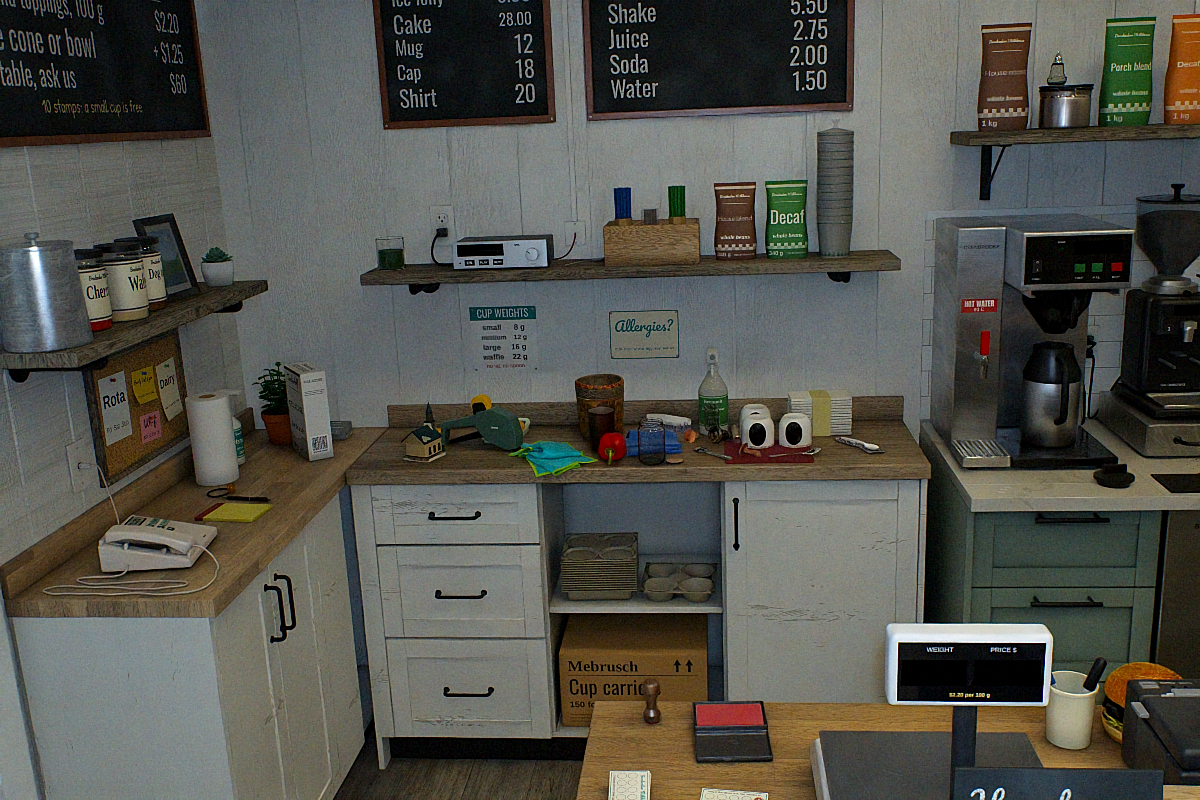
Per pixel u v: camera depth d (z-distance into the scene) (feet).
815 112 10.201
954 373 9.582
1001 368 9.992
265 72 10.554
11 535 7.566
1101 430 10.279
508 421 10.169
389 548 10.120
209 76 10.610
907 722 5.514
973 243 9.296
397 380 11.198
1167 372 9.789
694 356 10.866
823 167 9.827
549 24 10.172
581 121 10.406
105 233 8.806
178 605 7.342
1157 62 9.839
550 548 10.379
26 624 7.495
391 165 10.666
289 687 8.725
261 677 8.251
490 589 10.157
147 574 7.776
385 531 10.082
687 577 10.447
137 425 9.162
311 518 9.081
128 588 7.520
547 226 10.678
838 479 9.517
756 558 9.854
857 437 10.270
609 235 9.992
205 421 9.517
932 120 10.127
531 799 10.134
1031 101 10.033
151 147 9.555
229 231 10.969
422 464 10.015
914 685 3.925
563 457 9.930
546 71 10.278
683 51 10.152
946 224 9.738
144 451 9.267
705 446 10.193
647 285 10.734
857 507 9.654
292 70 10.526
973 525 8.865
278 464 10.198
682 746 5.388
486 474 9.789
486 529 9.990
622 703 5.805
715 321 10.762
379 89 10.498
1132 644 9.045
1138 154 10.043
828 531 9.732
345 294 11.024
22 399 7.713
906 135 10.180
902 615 9.840
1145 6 9.735
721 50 10.121
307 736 9.148
